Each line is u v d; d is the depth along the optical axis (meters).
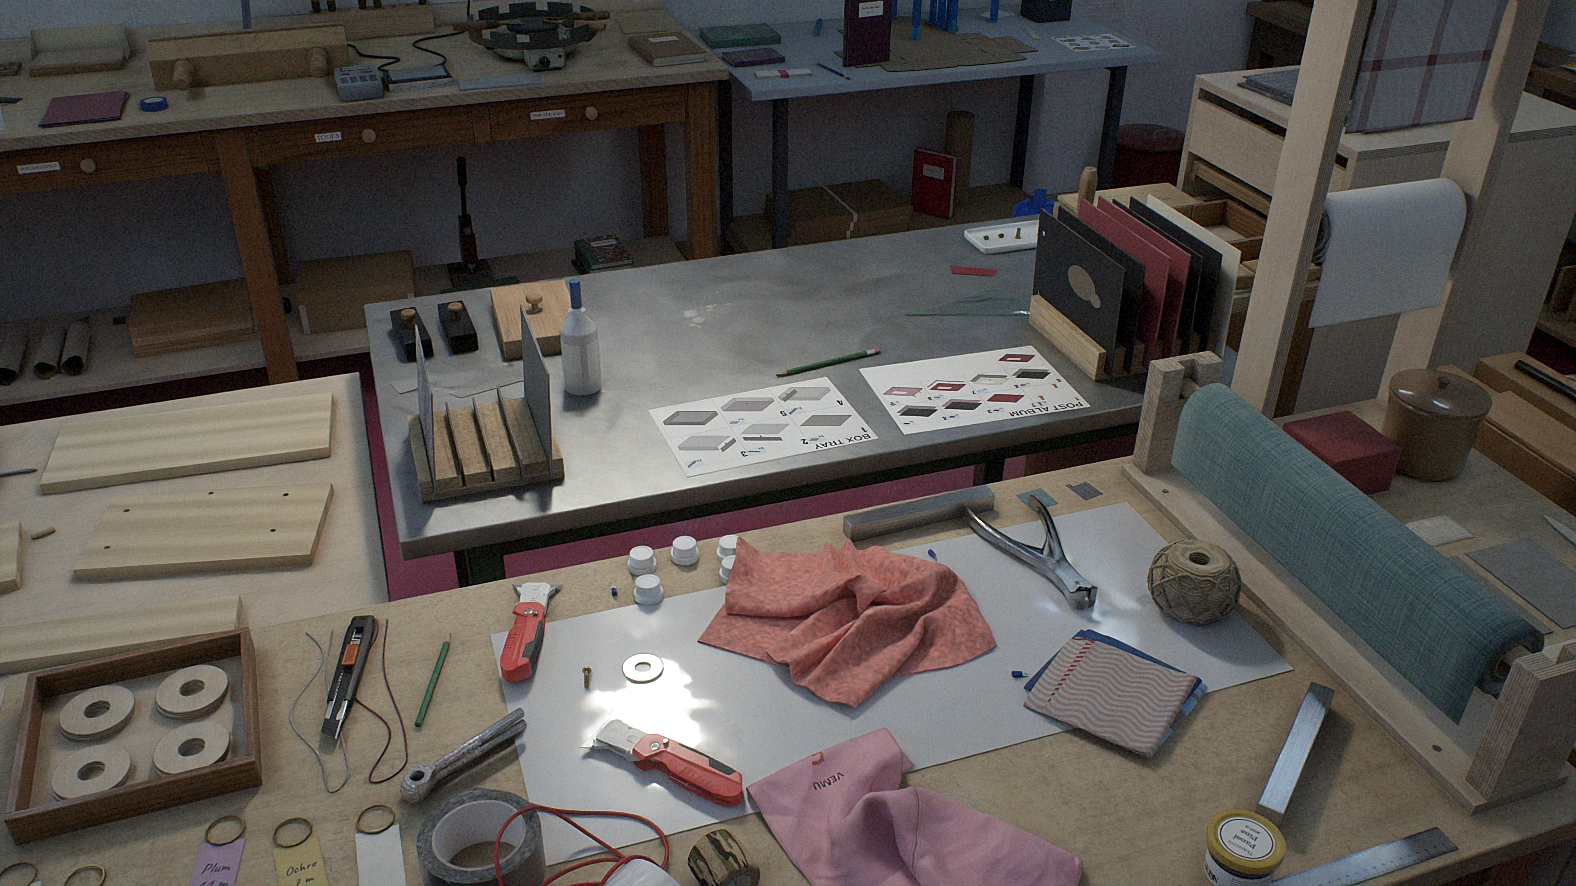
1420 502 1.648
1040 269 1.974
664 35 3.390
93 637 1.518
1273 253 1.623
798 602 1.430
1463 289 2.242
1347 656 1.372
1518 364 2.095
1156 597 1.435
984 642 1.399
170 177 3.571
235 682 1.343
